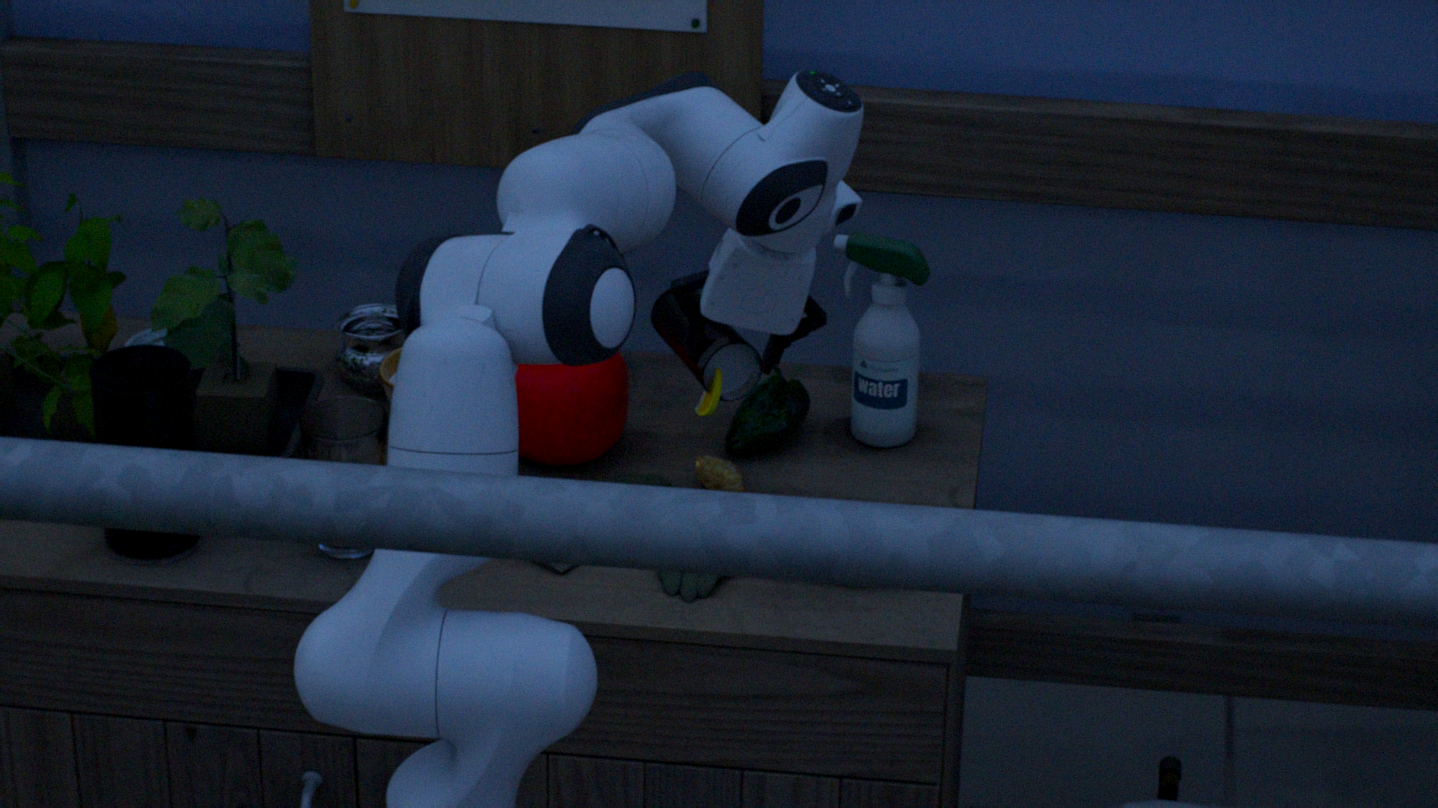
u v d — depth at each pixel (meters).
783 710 3.470
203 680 3.542
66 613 3.523
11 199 4.017
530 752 2.958
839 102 3.309
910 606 3.471
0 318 3.633
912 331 3.687
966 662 4.055
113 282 3.665
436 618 2.944
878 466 3.706
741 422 3.705
